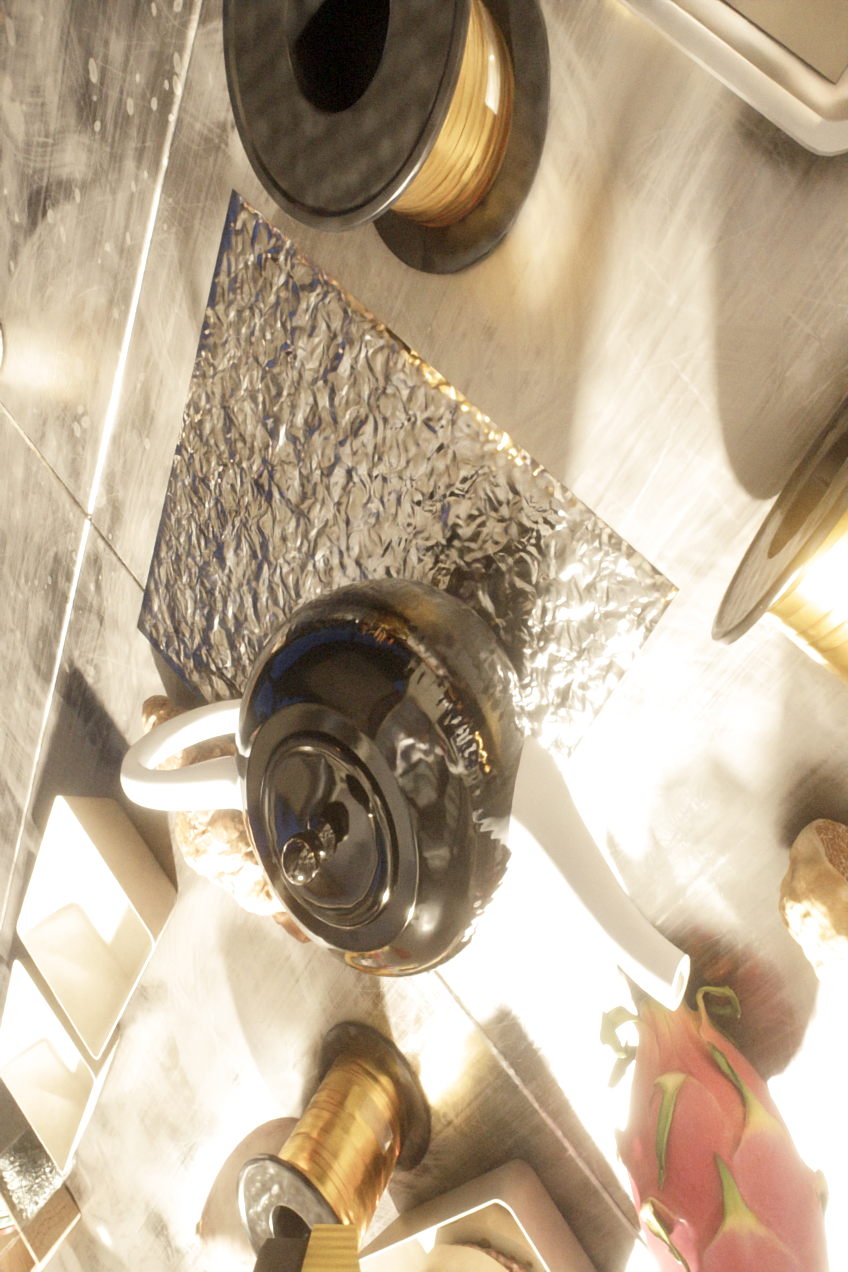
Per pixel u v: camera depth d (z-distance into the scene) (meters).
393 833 0.199
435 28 0.165
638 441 0.240
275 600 0.349
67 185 0.355
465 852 0.197
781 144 0.200
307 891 0.222
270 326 0.310
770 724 0.240
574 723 0.279
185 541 0.373
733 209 0.210
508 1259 0.334
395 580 0.239
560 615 0.271
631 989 0.295
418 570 0.300
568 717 0.279
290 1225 0.354
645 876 0.279
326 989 0.403
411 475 0.291
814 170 0.198
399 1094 0.383
